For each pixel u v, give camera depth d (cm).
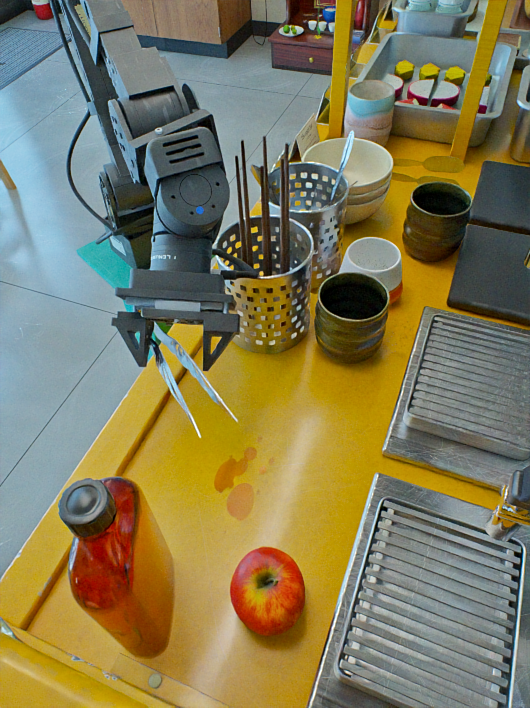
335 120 95.9
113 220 83.1
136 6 323.5
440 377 59.8
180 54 340.4
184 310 48.2
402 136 99.3
